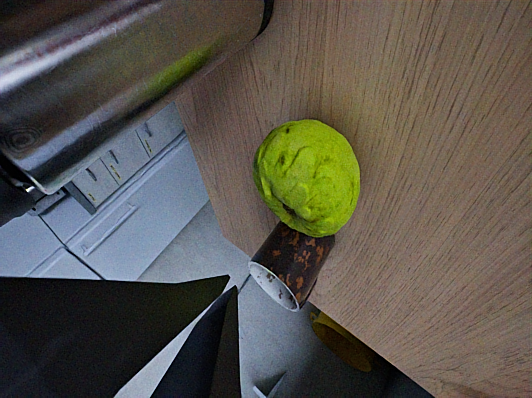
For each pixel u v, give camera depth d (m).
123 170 1.514
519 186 0.175
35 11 0.110
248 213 0.486
